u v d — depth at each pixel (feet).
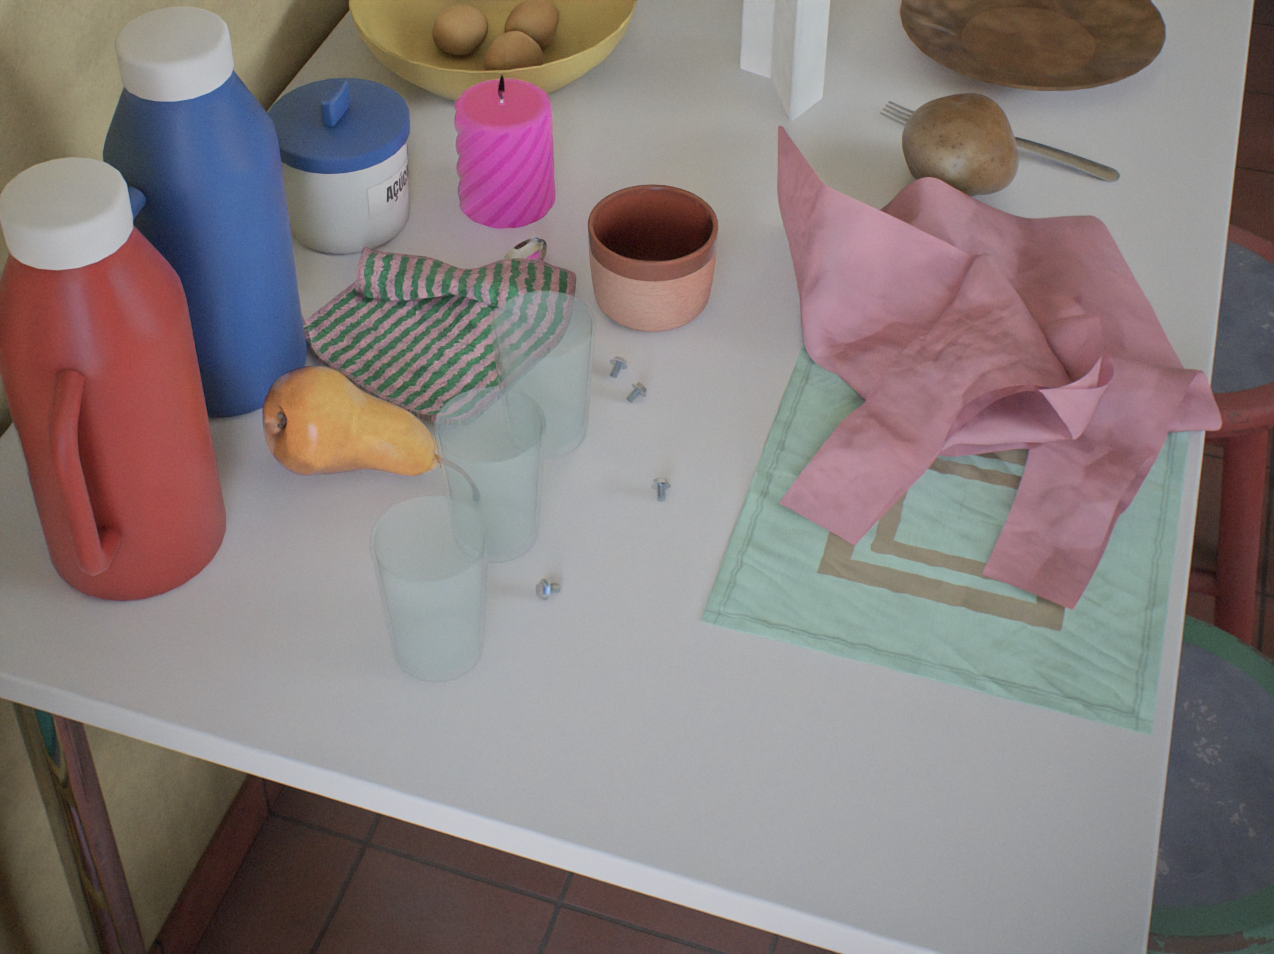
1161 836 4.274
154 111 3.710
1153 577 3.679
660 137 4.917
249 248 3.882
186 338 3.499
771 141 4.886
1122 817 3.260
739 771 3.362
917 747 3.389
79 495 3.325
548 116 4.523
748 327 4.311
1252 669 4.630
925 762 3.363
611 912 5.802
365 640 3.628
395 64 4.917
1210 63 5.101
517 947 5.720
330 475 3.983
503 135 4.468
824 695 3.487
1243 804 4.332
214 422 4.124
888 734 3.413
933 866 3.198
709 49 5.244
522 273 4.395
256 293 3.956
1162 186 4.675
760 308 4.362
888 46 5.224
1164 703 3.446
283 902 5.869
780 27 4.938
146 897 5.382
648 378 4.187
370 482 3.962
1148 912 3.118
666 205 4.388
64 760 4.084
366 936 5.767
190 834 5.597
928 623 3.608
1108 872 3.177
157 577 3.686
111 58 4.330
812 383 4.151
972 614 3.622
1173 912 4.121
